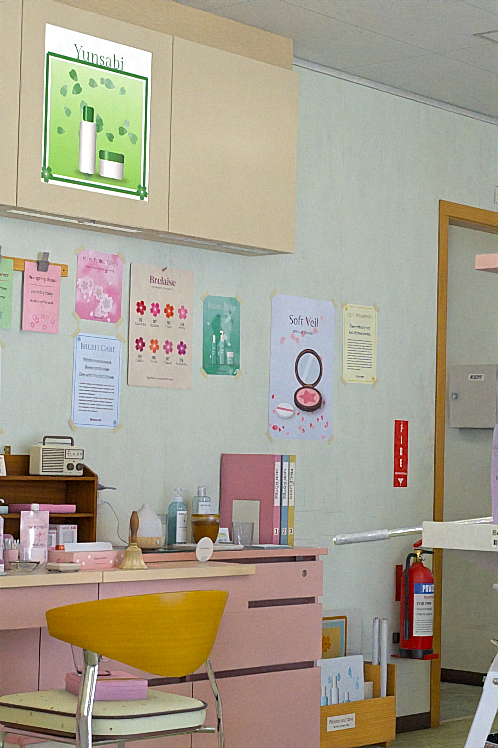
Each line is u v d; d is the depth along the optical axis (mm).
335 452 6350
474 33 5794
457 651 8199
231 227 5623
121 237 5525
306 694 5639
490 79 6475
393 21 5663
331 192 6354
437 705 6803
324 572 6291
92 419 5414
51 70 5038
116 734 3985
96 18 5172
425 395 6790
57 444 5302
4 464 4994
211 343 5841
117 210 5228
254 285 6017
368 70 6375
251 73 5710
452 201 6952
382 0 5410
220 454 5870
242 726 5397
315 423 6261
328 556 6310
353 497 6428
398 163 6675
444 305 6879
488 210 7130
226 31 5663
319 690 5690
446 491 8288
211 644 4149
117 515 5319
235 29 5697
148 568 4789
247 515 5764
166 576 4796
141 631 3966
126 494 5526
